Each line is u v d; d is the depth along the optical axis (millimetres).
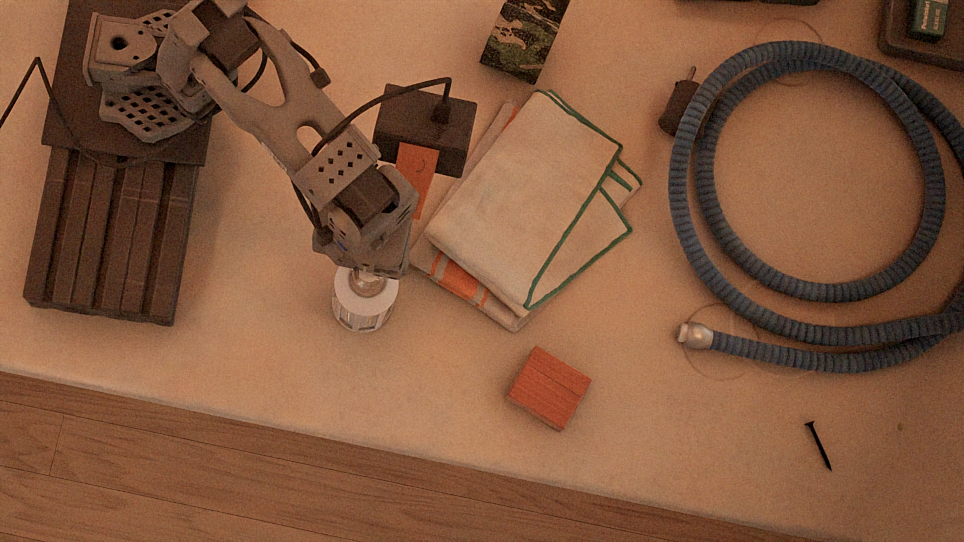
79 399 1898
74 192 1147
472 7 1235
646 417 1135
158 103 1143
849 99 1210
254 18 930
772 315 1141
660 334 1153
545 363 1128
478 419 1135
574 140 1189
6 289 1167
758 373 1144
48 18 1234
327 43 1226
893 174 1191
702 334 1130
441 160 969
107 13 1184
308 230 1179
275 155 919
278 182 1191
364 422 1135
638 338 1153
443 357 1149
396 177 912
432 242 1158
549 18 1231
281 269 1170
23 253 1175
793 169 1192
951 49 1218
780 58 1182
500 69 1190
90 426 1887
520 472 1126
